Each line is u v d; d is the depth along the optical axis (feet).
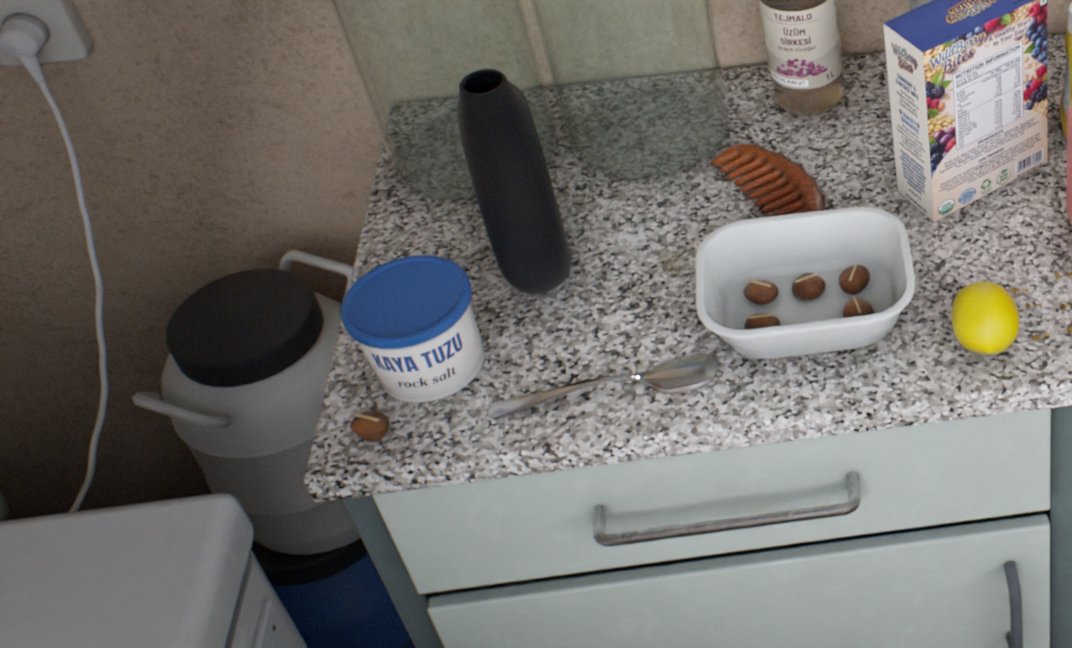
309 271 5.873
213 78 5.255
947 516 4.658
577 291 4.633
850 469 4.448
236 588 4.084
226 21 5.117
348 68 5.298
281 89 5.319
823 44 5.047
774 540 4.621
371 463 4.164
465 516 4.355
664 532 4.323
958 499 4.610
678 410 4.264
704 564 4.701
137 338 5.981
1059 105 5.228
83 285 5.773
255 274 5.336
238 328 5.132
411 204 4.961
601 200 4.943
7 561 4.009
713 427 4.216
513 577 4.568
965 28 4.446
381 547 4.475
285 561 5.635
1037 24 4.607
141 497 6.574
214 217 5.645
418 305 4.219
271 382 5.131
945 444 4.431
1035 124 4.857
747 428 4.225
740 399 4.286
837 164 5.036
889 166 5.019
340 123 5.444
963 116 4.620
